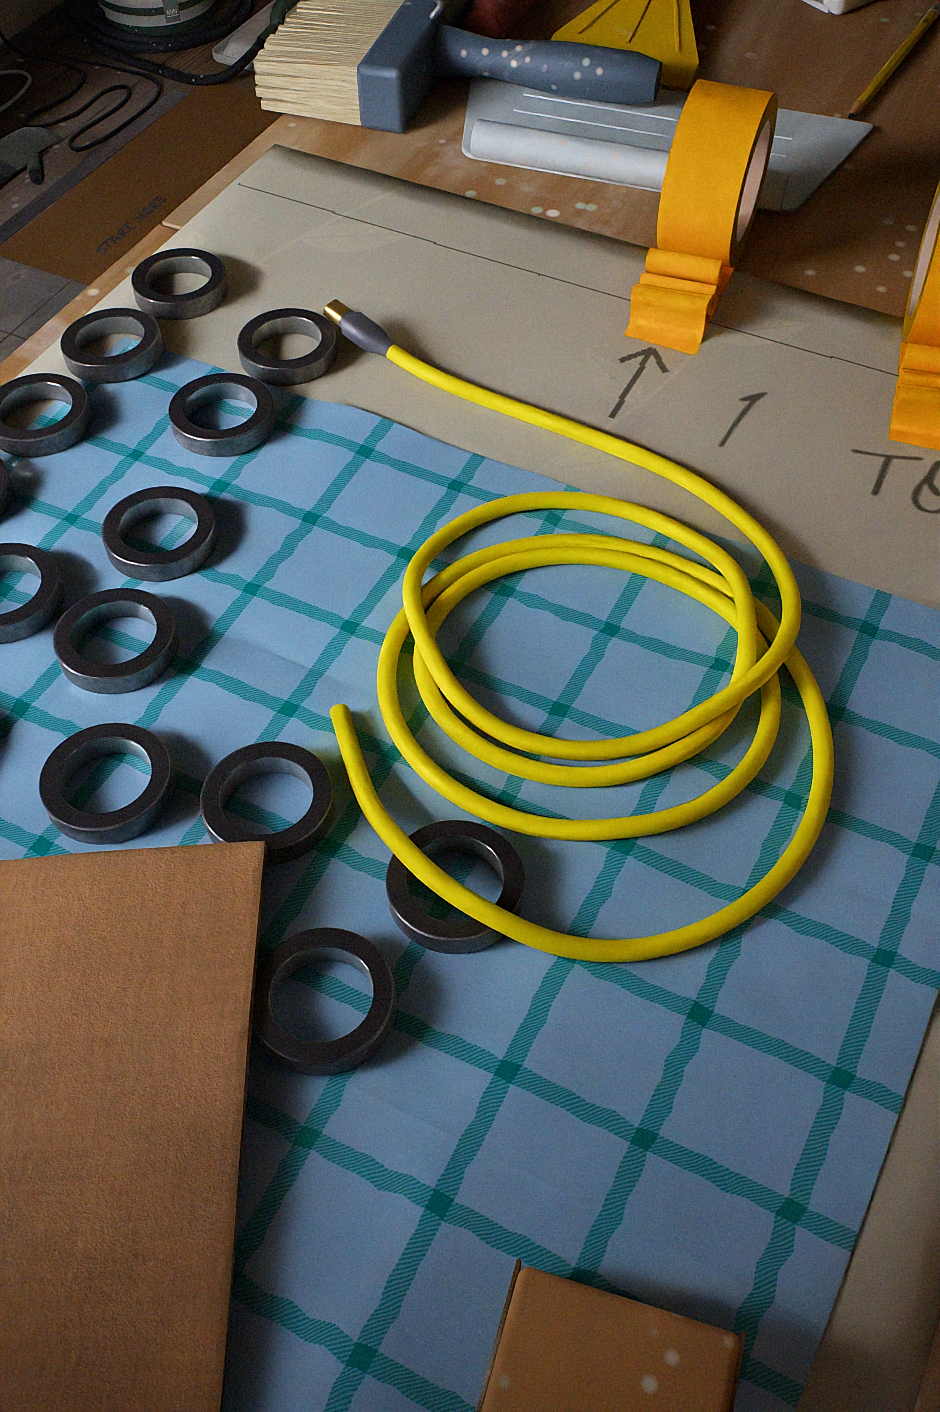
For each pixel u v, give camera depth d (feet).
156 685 1.765
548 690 1.751
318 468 2.012
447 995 1.488
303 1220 1.339
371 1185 1.359
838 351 2.189
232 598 1.855
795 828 1.616
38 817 1.637
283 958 1.477
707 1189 1.354
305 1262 1.314
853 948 1.518
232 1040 1.408
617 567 1.876
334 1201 1.350
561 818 1.629
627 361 2.178
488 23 2.754
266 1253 1.320
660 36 2.783
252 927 1.485
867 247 2.371
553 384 2.144
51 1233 1.306
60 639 1.767
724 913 1.519
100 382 2.141
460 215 2.442
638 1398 1.157
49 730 1.719
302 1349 1.264
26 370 2.177
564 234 2.402
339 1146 1.385
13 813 1.639
